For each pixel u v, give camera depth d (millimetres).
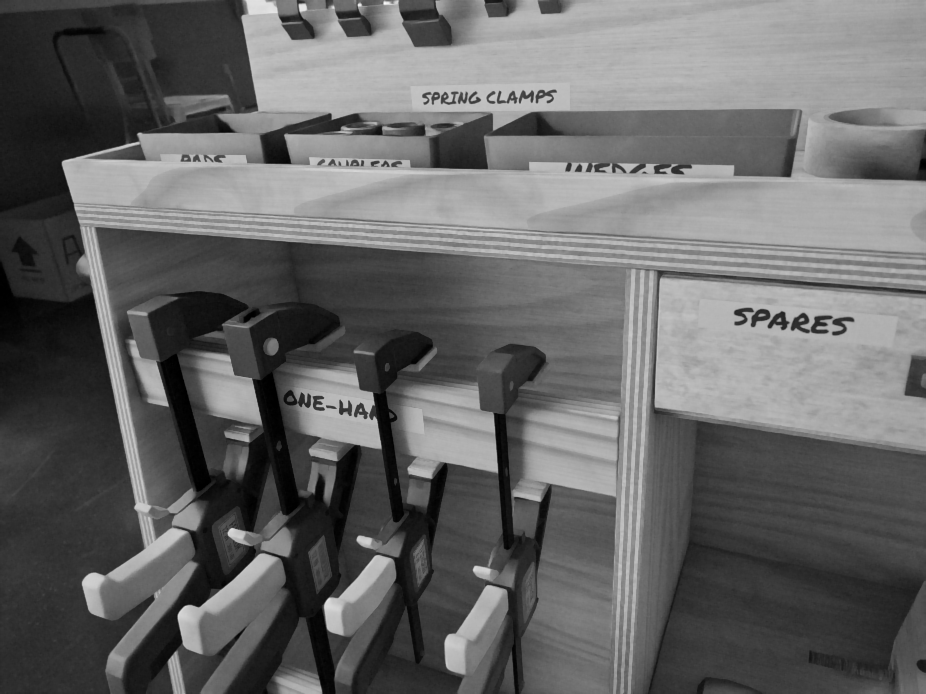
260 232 550
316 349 628
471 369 822
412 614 642
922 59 549
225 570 703
